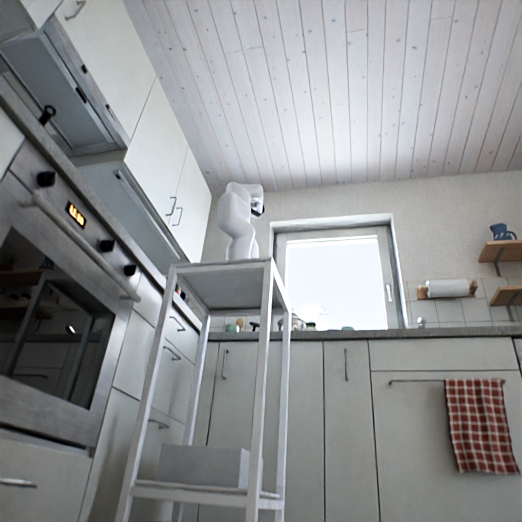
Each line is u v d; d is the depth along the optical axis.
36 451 0.855
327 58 2.208
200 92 2.459
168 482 1.055
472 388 1.510
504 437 1.395
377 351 1.712
